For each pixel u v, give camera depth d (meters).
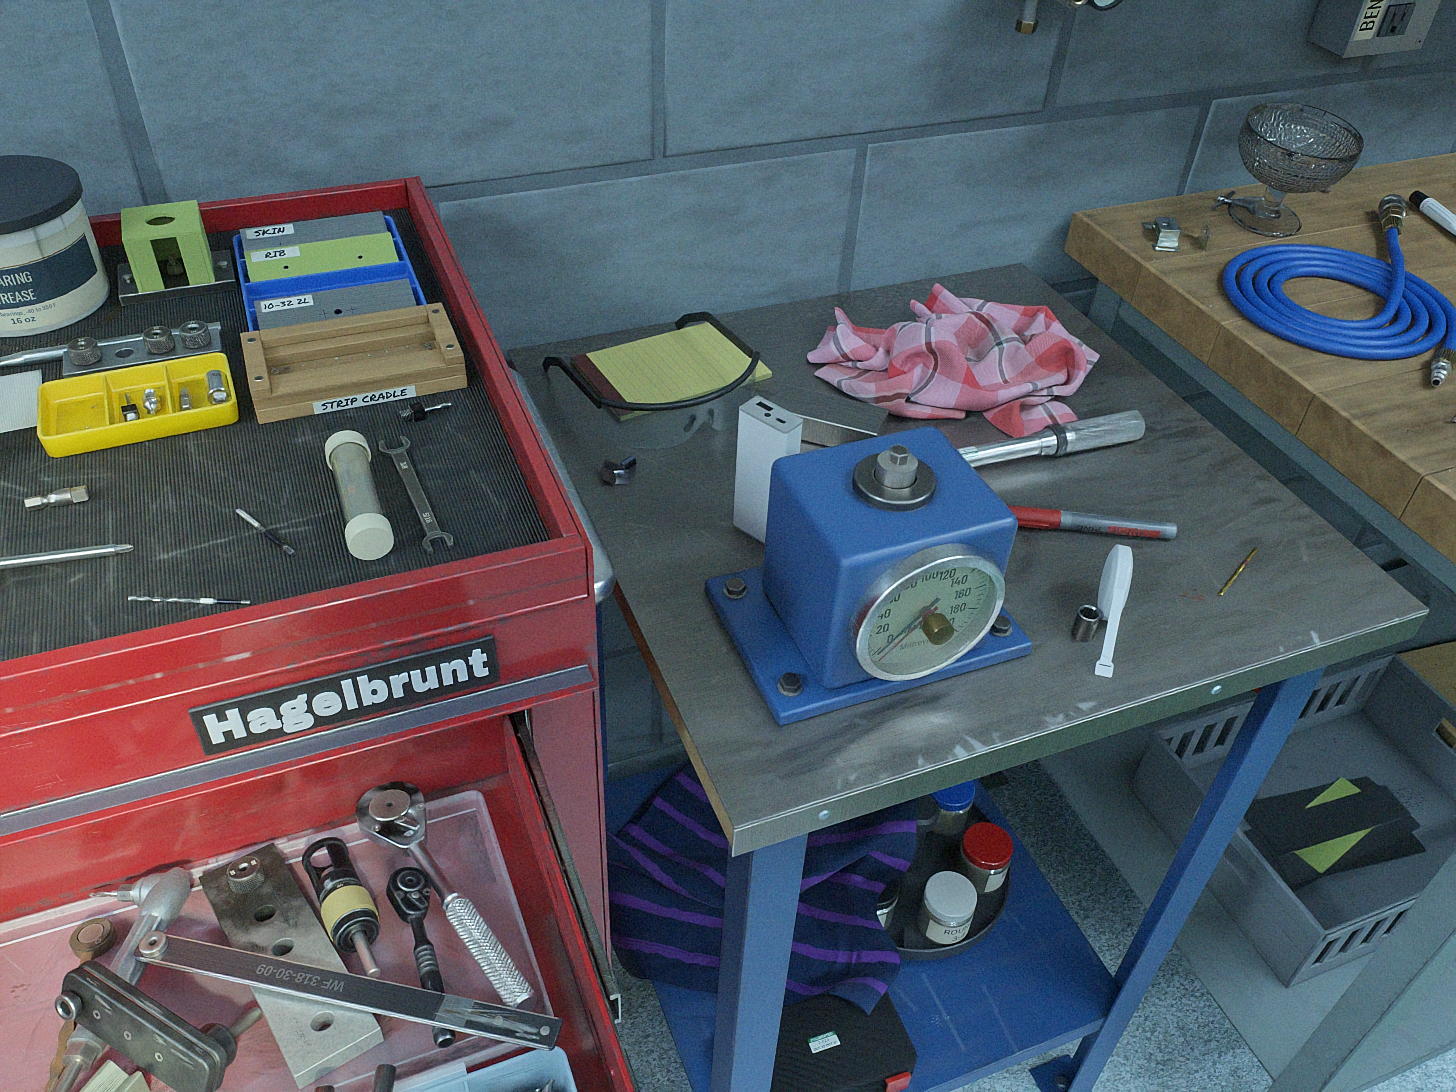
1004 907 1.337
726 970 0.925
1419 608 0.861
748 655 0.782
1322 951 1.387
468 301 0.774
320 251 0.827
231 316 0.783
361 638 0.579
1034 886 1.397
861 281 1.189
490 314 1.055
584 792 0.726
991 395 0.998
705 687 0.774
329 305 0.776
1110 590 0.805
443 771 0.657
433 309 0.754
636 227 1.055
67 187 0.740
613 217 1.040
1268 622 0.843
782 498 0.748
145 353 0.725
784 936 0.869
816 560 0.717
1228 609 0.852
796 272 1.152
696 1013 1.262
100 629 0.567
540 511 0.650
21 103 0.814
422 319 0.751
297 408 0.697
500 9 0.894
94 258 0.772
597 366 1.044
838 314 1.095
